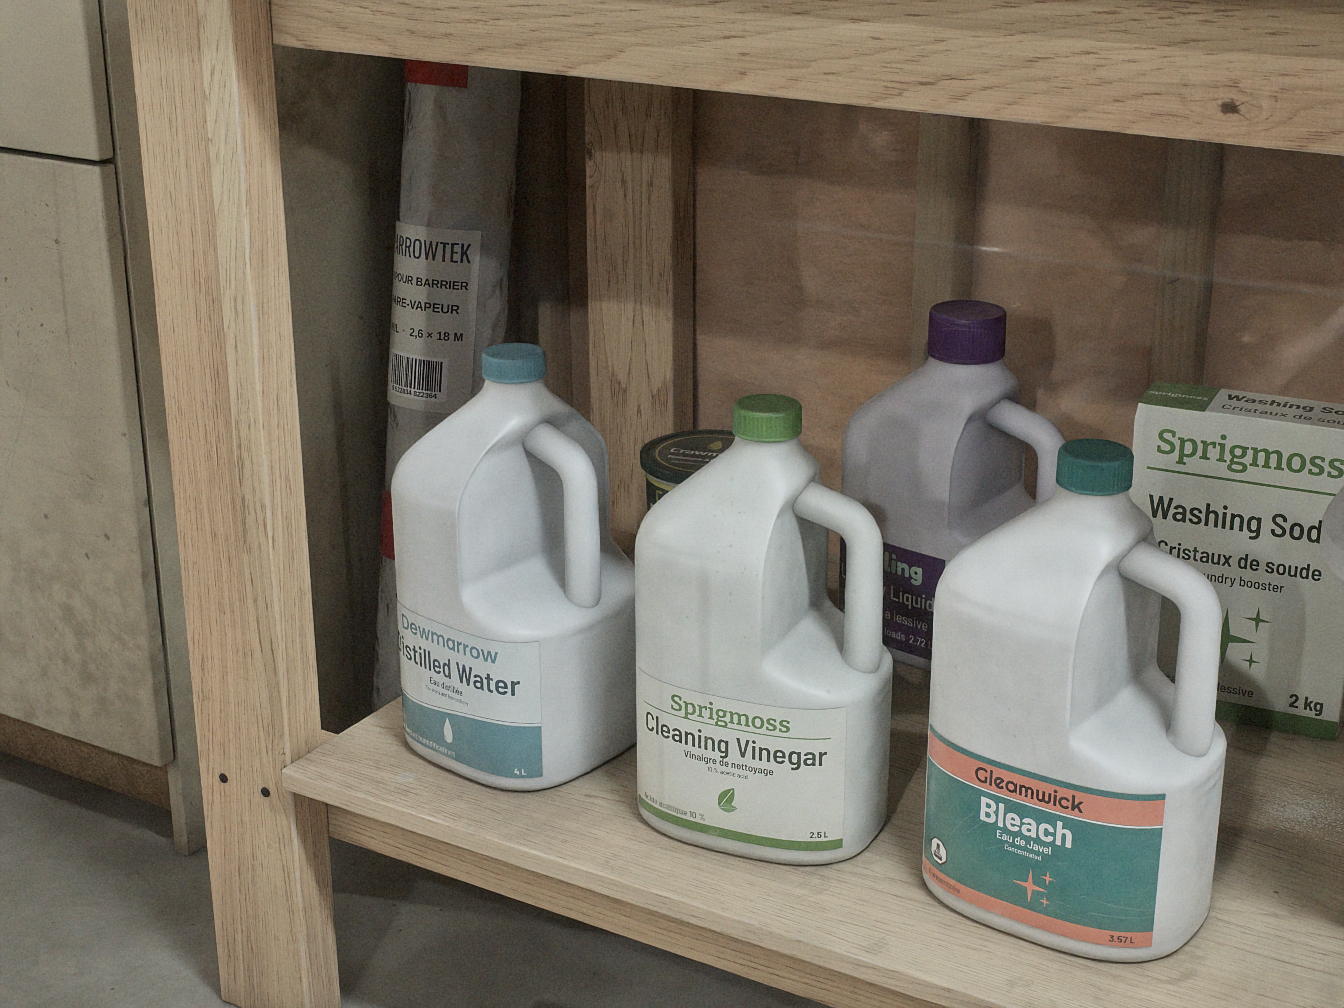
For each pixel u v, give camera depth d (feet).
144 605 5.545
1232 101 3.328
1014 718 3.962
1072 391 5.564
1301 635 4.832
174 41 4.305
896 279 5.763
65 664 5.791
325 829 4.981
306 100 5.717
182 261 4.490
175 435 4.670
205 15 4.239
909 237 5.712
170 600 5.616
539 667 4.556
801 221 5.833
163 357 4.613
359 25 4.200
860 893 4.280
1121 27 3.385
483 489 4.528
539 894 4.697
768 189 5.850
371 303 6.124
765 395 4.293
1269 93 3.294
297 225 5.779
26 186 5.275
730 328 6.062
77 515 5.567
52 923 5.557
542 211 6.268
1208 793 3.994
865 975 4.070
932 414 5.068
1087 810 3.934
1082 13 3.412
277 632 4.698
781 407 4.221
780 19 3.703
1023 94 3.508
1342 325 5.113
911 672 5.245
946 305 5.110
